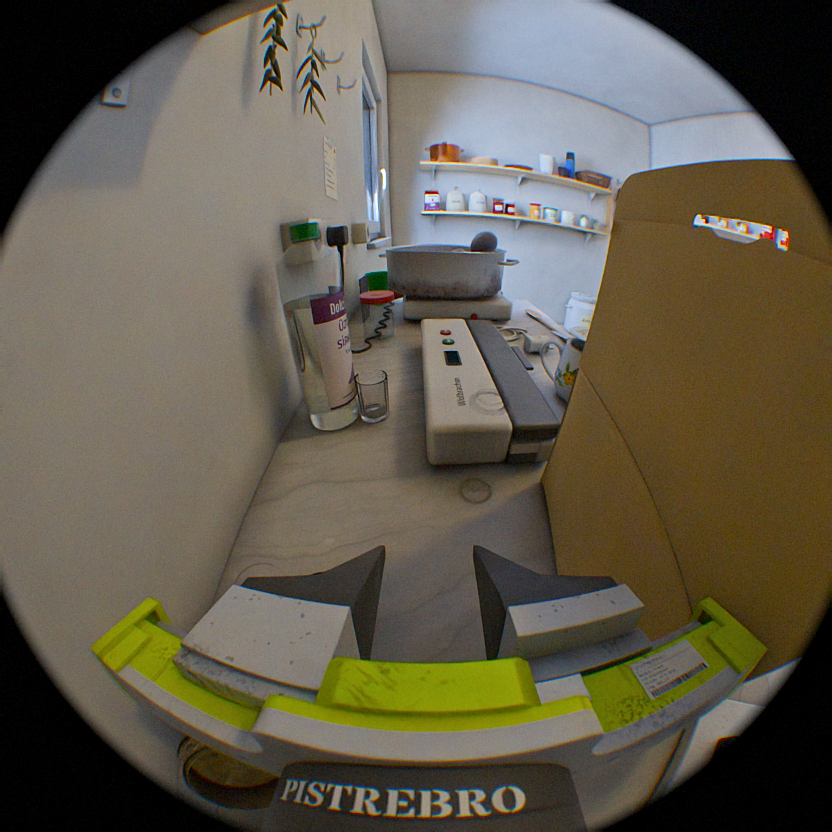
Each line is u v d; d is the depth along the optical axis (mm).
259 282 299
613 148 1428
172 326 168
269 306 332
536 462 328
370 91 884
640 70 520
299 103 272
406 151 1629
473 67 1068
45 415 62
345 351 339
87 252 74
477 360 410
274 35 102
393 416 408
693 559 69
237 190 213
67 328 73
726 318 64
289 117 262
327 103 380
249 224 253
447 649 170
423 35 704
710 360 75
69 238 57
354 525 266
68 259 61
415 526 265
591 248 2037
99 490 98
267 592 68
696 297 80
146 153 85
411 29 641
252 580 72
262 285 307
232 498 250
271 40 124
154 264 135
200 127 122
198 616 160
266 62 133
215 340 228
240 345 272
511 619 58
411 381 487
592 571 149
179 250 158
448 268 612
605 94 993
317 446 359
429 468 327
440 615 194
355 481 312
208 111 119
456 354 420
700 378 82
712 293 70
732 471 60
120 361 119
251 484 290
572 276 2210
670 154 1145
